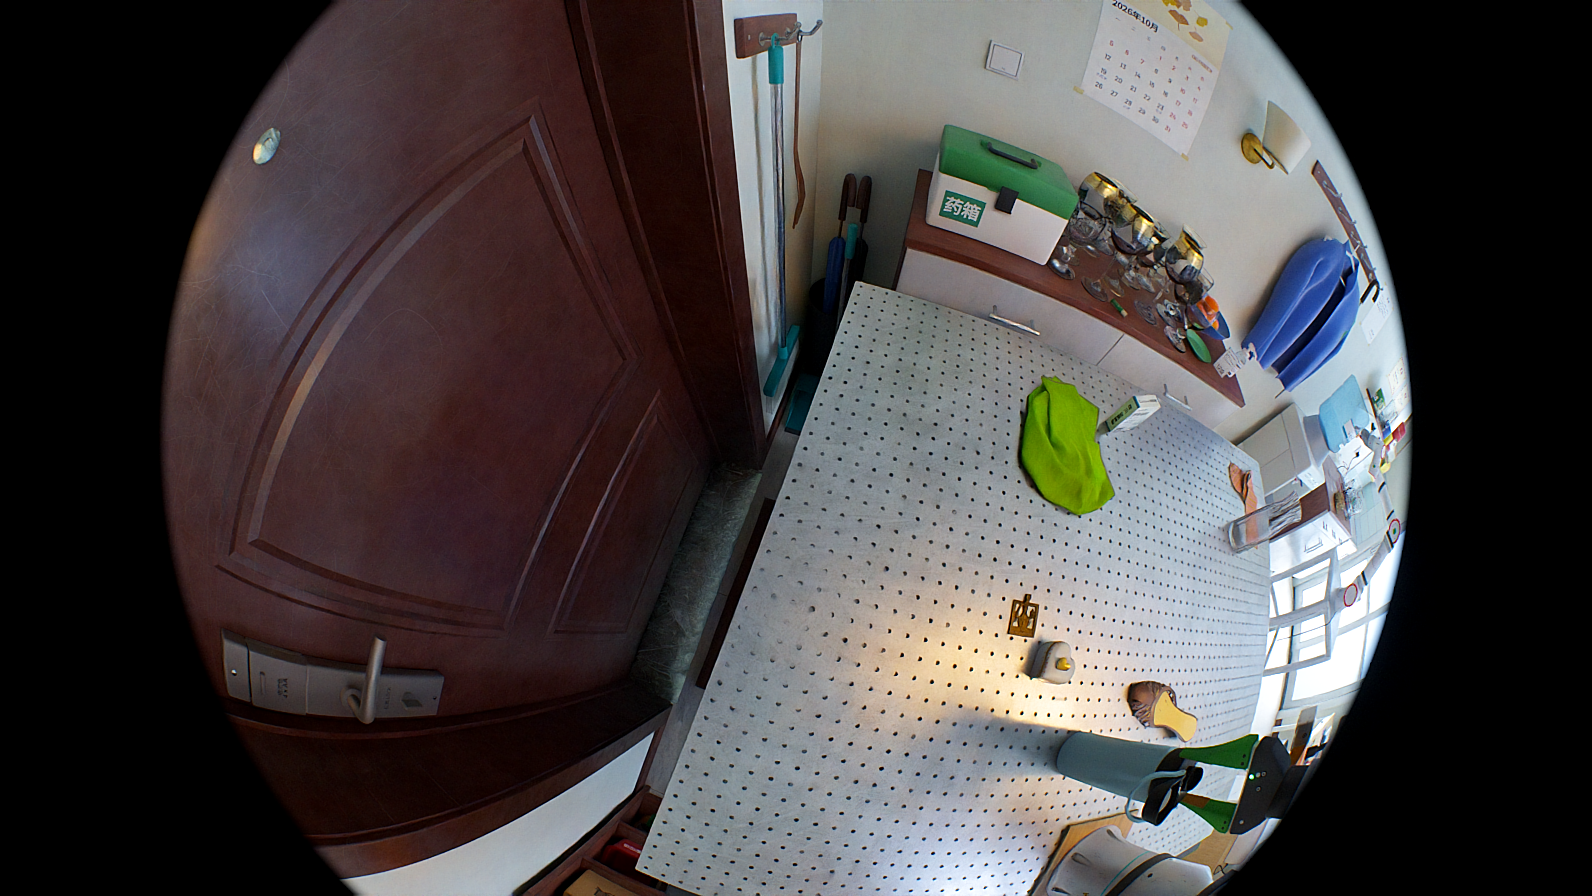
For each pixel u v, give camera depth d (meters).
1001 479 0.516
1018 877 0.217
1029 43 0.430
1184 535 0.447
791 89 0.596
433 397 0.318
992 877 0.229
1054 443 0.523
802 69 0.598
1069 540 0.467
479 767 0.288
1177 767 0.128
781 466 1.461
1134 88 0.367
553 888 0.283
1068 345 0.733
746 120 0.495
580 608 0.741
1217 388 0.557
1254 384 0.735
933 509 0.499
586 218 0.475
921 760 0.347
